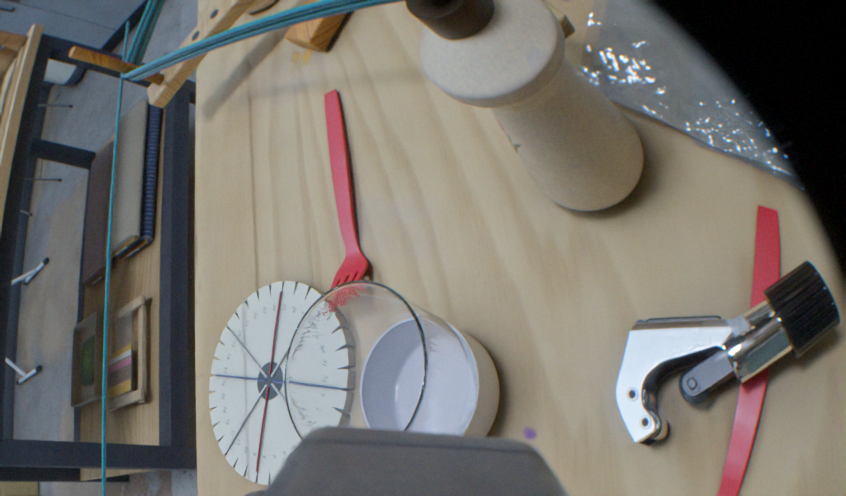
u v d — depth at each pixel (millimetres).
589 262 247
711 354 192
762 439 178
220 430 475
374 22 338
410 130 329
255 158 454
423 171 325
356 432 50
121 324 1828
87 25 2238
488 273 297
